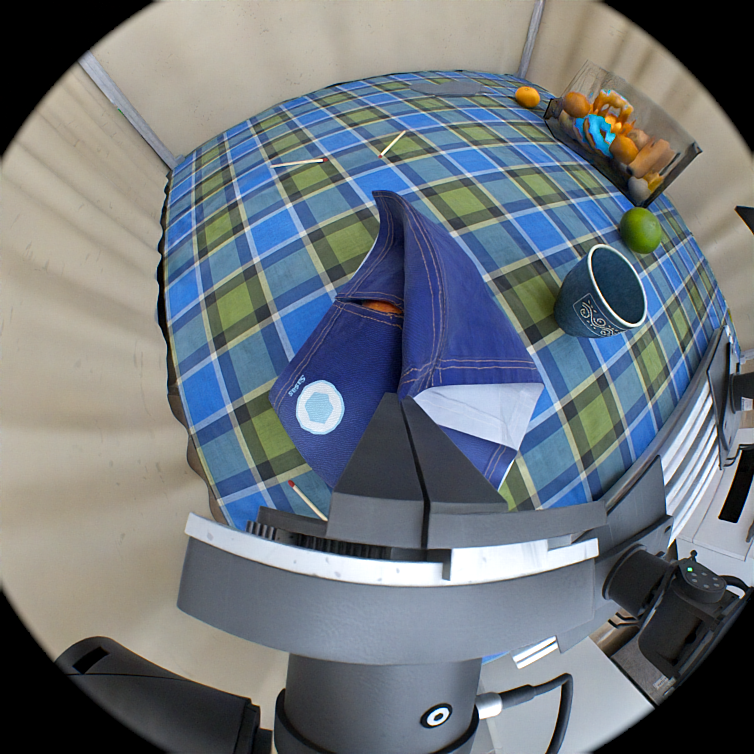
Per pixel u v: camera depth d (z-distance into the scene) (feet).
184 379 0.792
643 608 0.218
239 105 0.969
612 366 0.684
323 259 0.816
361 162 0.895
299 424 0.637
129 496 0.403
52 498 0.177
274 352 0.776
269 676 0.342
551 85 0.981
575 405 0.679
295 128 1.007
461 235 0.797
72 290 0.370
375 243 0.802
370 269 0.736
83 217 0.390
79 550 0.180
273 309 0.801
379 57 0.940
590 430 0.661
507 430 0.609
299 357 0.699
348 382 0.624
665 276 0.711
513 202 0.812
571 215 0.790
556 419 0.679
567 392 0.688
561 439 0.668
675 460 0.475
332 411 0.630
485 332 0.598
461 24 0.589
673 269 0.712
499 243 0.783
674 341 0.662
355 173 0.883
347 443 0.622
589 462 0.643
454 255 0.573
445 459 0.224
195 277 0.862
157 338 0.779
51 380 0.281
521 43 0.678
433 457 0.226
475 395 0.591
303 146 0.956
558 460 0.658
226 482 0.722
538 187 0.823
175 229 0.941
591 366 0.693
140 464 0.521
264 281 0.822
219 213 0.917
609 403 0.666
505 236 0.787
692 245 0.720
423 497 0.177
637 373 0.668
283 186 0.904
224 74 0.651
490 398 0.606
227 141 1.071
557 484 0.645
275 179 0.920
